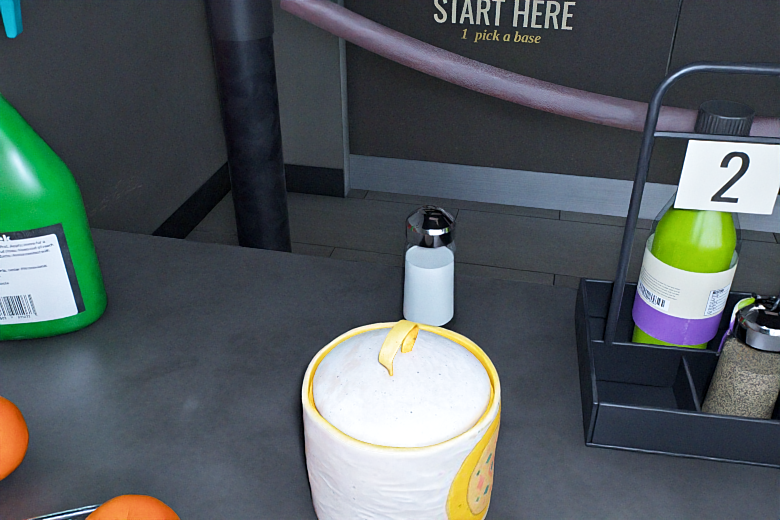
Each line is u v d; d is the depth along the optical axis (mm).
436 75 718
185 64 1991
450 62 707
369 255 2021
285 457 411
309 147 2254
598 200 2197
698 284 424
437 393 332
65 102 1525
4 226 453
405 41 710
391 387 333
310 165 2286
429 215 472
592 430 410
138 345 497
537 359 483
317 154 2260
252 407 445
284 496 388
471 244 2070
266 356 487
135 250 604
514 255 2019
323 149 2246
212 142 2205
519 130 2132
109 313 528
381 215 2218
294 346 496
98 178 1668
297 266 582
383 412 324
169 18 1883
